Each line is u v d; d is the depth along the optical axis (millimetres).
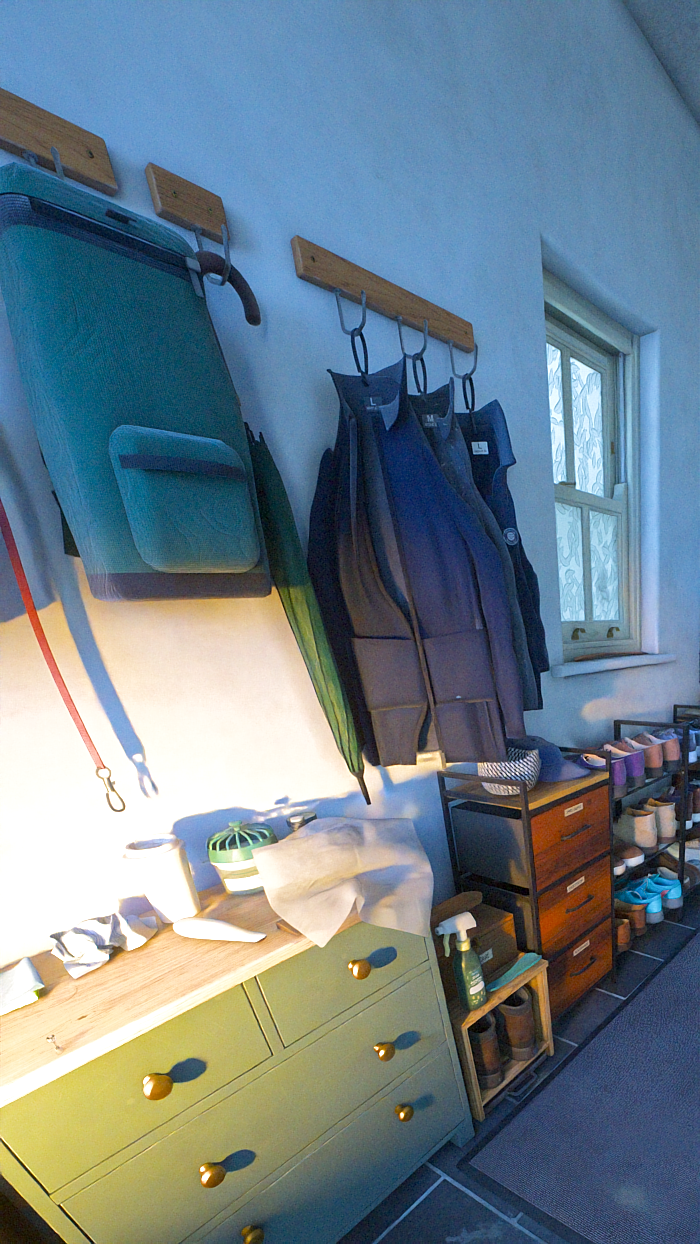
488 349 1152
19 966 726
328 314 878
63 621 724
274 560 877
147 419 601
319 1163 927
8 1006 649
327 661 992
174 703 871
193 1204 748
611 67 1185
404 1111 1036
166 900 827
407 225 934
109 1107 629
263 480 811
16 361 610
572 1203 1127
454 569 1047
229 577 749
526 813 1246
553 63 1063
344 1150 969
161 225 561
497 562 1053
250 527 716
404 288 966
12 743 715
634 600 2031
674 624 2168
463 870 1494
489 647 1127
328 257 832
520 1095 1414
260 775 1025
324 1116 913
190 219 683
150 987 688
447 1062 1150
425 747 1247
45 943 805
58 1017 636
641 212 1405
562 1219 1096
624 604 2019
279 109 733
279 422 871
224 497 677
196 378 627
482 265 1078
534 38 1013
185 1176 730
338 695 1030
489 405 1096
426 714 1218
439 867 1483
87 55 573
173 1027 673
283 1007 801
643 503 1887
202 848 971
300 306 840
